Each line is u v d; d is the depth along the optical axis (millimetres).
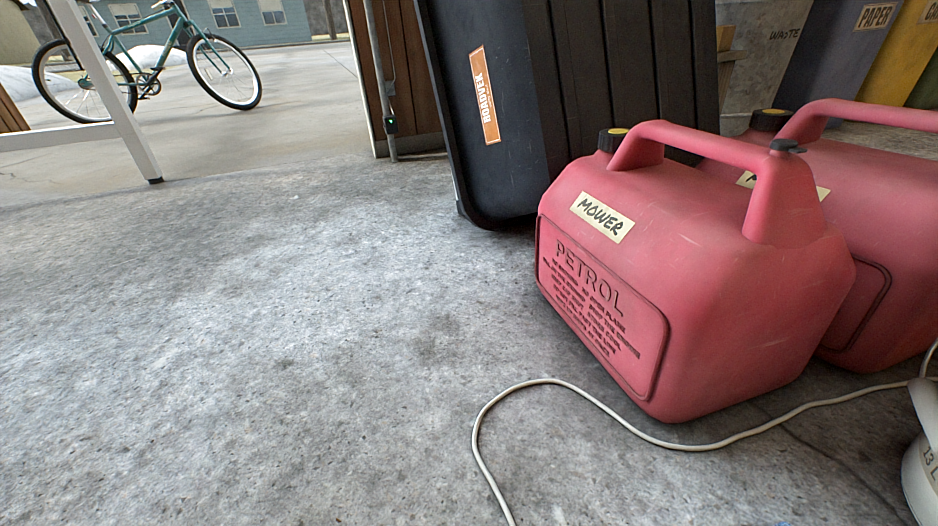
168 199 1330
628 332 487
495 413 527
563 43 661
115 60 2503
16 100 4390
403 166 1477
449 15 767
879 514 397
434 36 831
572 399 538
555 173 706
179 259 958
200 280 868
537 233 680
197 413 558
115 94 1320
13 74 4715
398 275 834
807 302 424
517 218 998
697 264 403
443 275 823
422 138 1612
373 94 1468
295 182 1398
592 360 596
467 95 803
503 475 455
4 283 912
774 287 395
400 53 1431
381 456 485
